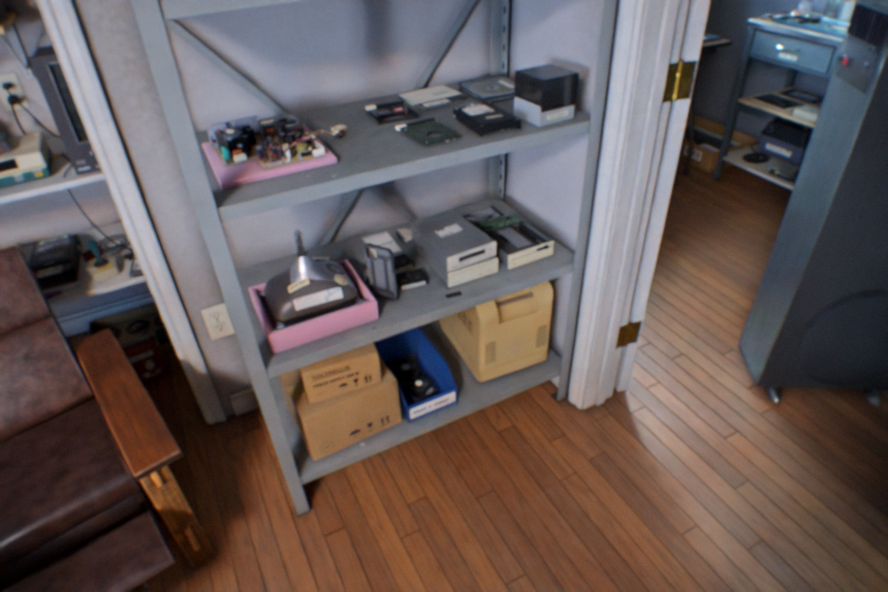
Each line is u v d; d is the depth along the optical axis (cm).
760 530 148.2
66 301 172.8
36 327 148.0
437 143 123.0
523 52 155.5
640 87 123.9
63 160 169.1
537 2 143.5
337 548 148.6
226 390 181.6
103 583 109.8
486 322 161.1
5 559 114.3
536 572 141.8
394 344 181.8
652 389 191.3
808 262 157.5
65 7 110.5
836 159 143.7
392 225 178.7
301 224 163.7
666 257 256.4
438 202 182.4
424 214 182.3
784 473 162.2
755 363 188.6
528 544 148.0
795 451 168.2
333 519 155.6
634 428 178.1
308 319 130.4
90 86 120.1
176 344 163.6
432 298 144.7
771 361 180.3
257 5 87.4
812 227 155.1
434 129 128.0
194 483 166.0
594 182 145.7
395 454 173.0
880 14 123.2
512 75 163.7
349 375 147.4
